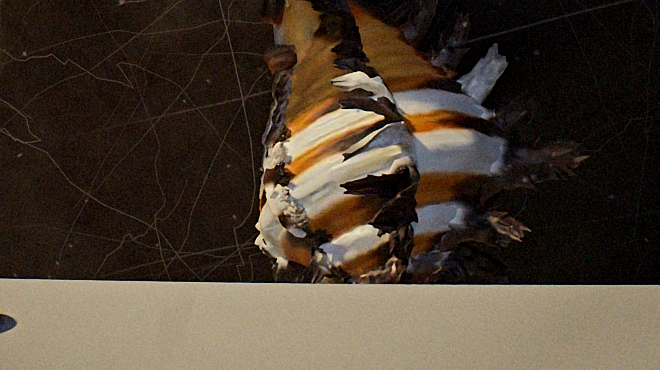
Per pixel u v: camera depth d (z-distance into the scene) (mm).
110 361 104
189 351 106
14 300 117
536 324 111
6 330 110
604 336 108
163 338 108
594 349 105
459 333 109
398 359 104
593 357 104
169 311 115
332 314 114
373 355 105
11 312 114
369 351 106
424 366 102
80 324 112
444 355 105
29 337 109
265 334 109
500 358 104
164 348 106
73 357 104
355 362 103
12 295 119
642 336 108
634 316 112
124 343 107
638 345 106
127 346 107
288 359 104
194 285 121
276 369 102
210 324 112
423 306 116
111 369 102
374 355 105
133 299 118
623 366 102
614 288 120
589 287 120
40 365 103
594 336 108
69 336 109
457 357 104
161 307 116
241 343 107
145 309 115
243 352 105
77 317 113
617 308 114
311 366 103
